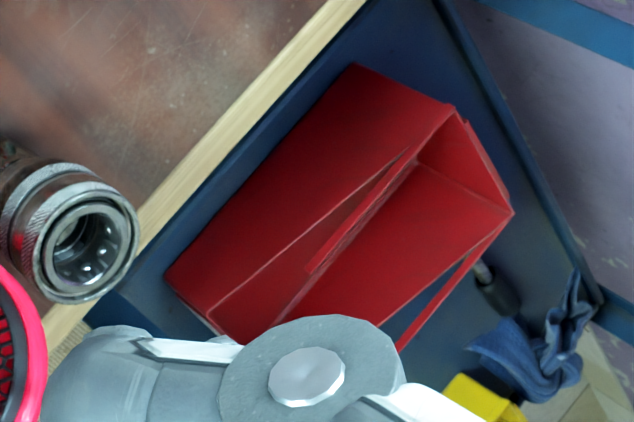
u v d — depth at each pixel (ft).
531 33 3.876
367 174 3.079
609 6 3.349
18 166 1.750
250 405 0.341
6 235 1.682
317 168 3.165
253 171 3.274
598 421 7.470
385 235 3.577
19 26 1.808
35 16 1.819
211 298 3.083
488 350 4.311
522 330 4.371
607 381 6.782
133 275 3.091
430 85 3.588
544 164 4.780
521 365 4.336
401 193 3.633
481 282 4.094
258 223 3.151
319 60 3.205
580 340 6.480
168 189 2.134
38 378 1.647
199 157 2.149
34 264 1.640
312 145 3.218
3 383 1.717
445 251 3.459
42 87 1.881
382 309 3.447
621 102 3.803
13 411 1.672
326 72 3.294
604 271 5.320
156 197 2.125
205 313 3.070
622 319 4.657
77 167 1.721
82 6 1.866
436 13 3.474
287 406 0.337
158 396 0.357
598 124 4.077
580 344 6.549
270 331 0.363
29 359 1.648
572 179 4.687
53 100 1.905
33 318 1.591
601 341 6.298
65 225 1.646
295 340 0.358
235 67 2.119
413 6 3.401
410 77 3.517
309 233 3.507
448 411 0.326
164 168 2.112
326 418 0.330
